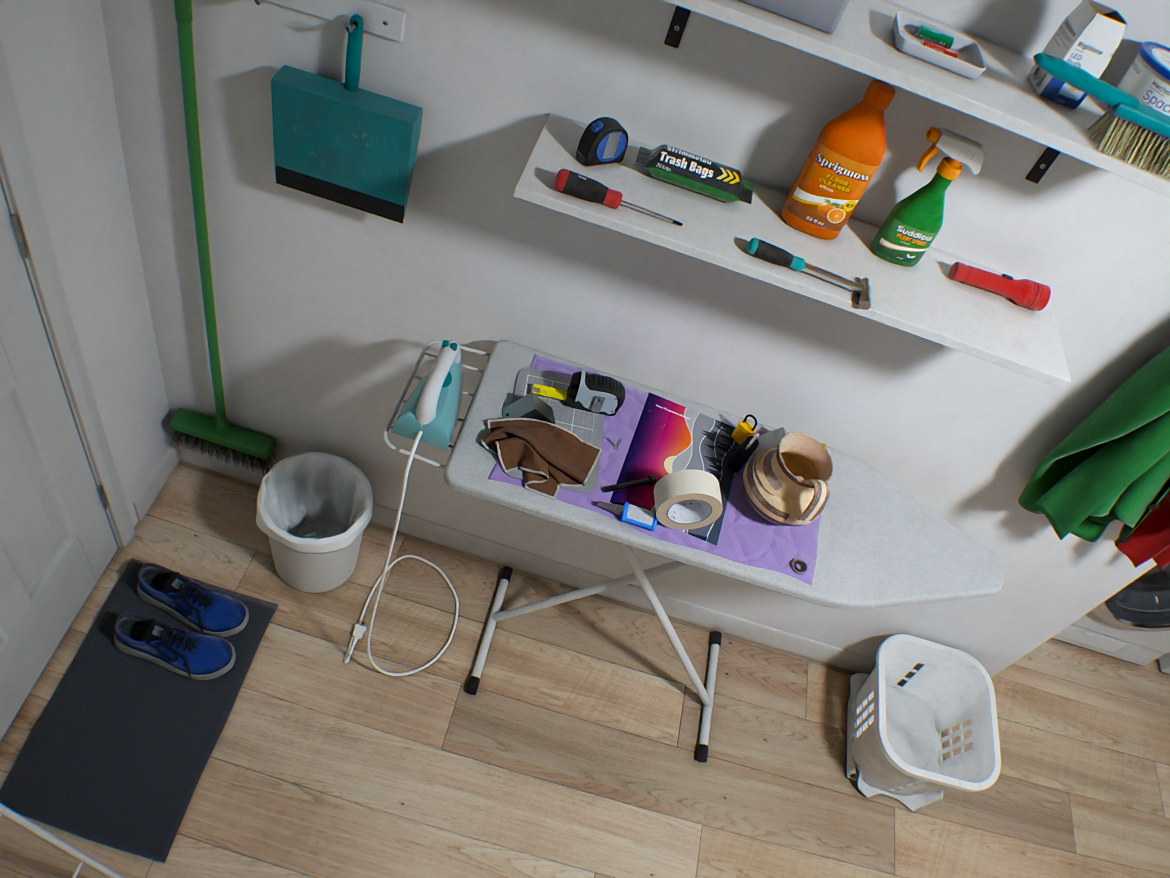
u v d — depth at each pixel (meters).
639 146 1.380
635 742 2.207
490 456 1.554
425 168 1.509
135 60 1.448
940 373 1.619
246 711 2.010
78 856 1.418
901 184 1.349
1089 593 2.024
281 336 1.915
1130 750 2.560
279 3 1.311
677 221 1.267
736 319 1.624
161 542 2.213
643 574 1.886
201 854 1.796
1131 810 2.427
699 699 2.325
